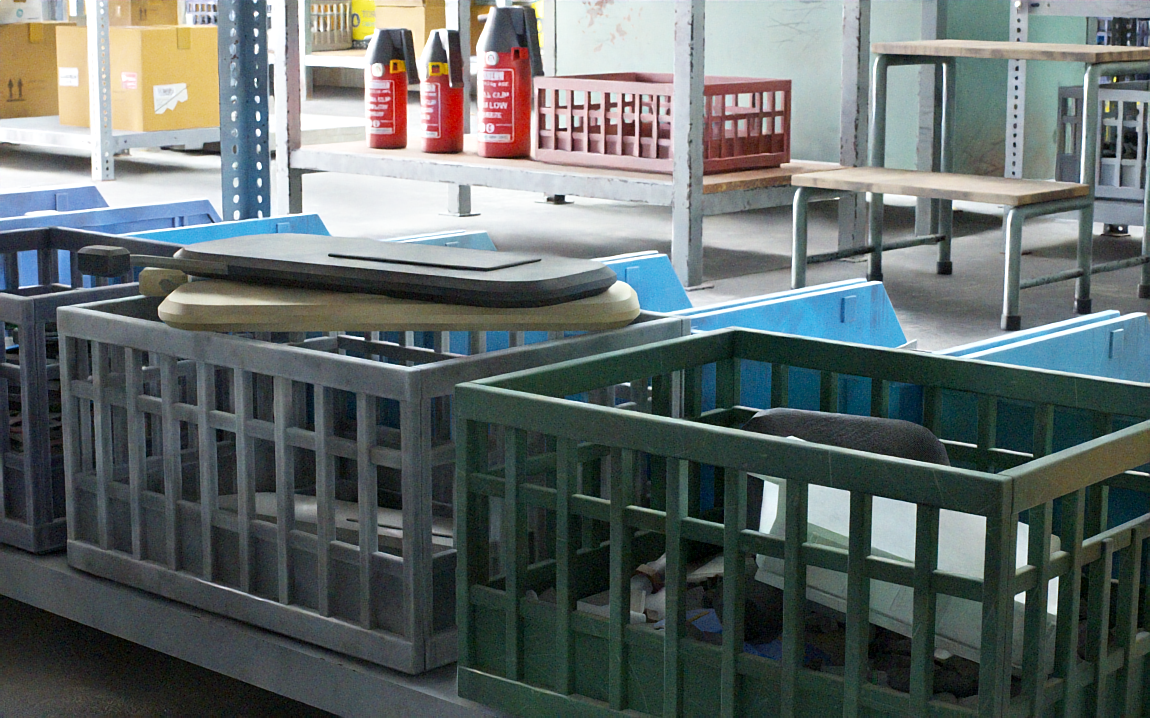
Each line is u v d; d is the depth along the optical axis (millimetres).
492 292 1564
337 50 9377
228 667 1621
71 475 1731
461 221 4904
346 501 1849
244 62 2470
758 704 1287
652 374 1541
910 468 1183
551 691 1388
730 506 1270
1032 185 3581
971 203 5279
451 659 1514
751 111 4255
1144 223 3796
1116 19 4604
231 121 2468
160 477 1797
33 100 6466
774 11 4720
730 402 1618
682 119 3854
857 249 3881
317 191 5528
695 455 1281
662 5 4932
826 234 4684
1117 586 1432
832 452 1216
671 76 4380
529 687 1398
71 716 1713
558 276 1592
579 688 1381
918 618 1195
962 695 1299
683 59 3833
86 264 1712
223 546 1622
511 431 1377
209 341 1585
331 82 9991
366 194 5457
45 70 6482
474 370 1494
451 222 4886
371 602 1510
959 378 1489
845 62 4209
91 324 1681
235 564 1616
